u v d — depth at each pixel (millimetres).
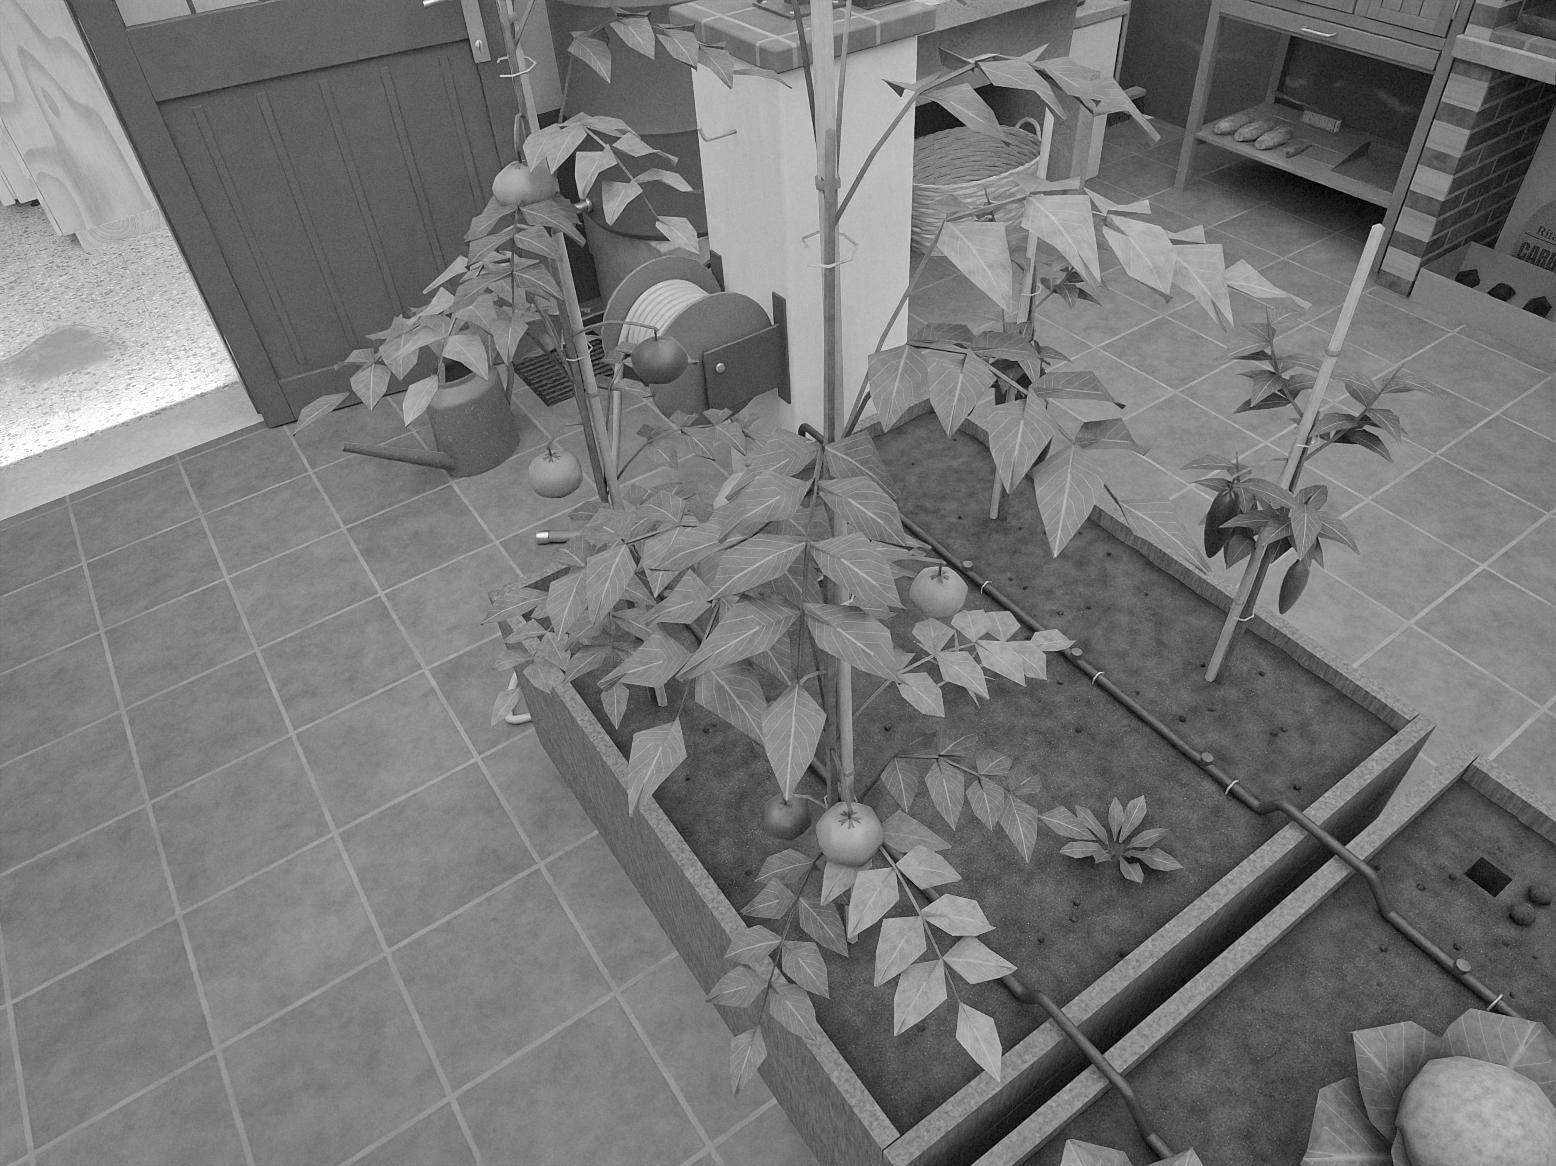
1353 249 3430
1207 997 1242
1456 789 1463
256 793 2061
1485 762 1453
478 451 2736
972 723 1600
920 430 2149
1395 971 1278
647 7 2403
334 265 2788
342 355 2954
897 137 1883
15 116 3593
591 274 3386
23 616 2473
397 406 3040
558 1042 1673
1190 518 2504
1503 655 2145
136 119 2371
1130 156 4052
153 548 2631
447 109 2661
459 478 2772
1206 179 3870
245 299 2744
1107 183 3882
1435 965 1283
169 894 1903
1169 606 1752
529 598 841
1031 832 996
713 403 2034
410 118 2637
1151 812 1472
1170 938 1295
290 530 2653
